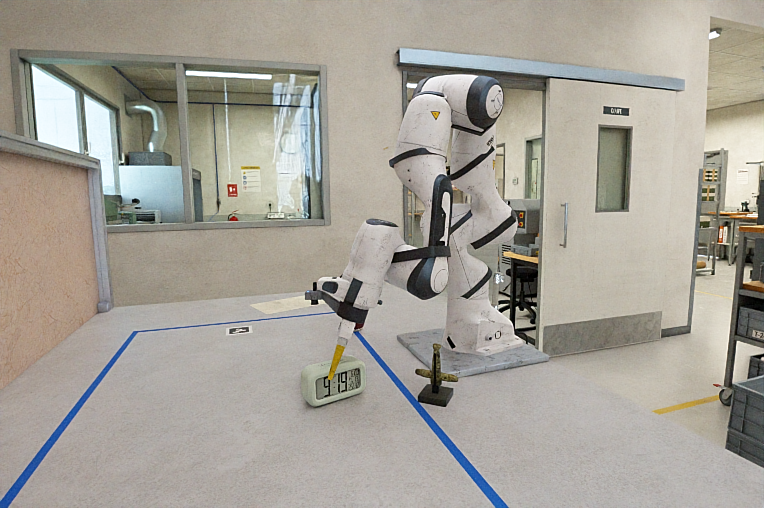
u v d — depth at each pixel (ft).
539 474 2.034
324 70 8.375
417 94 2.908
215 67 7.944
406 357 3.611
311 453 2.245
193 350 3.832
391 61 8.757
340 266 8.963
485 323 3.544
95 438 2.376
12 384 3.085
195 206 21.147
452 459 2.175
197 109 20.969
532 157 19.399
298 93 22.021
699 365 9.872
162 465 2.135
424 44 8.915
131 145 18.589
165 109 20.551
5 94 6.907
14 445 2.285
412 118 2.767
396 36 8.725
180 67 7.631
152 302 7.985
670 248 11.614
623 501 1.823
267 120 21.992
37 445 2.292
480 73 9.359
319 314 5.005
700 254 27.975
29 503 1.828
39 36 6.949
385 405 2.770
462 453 2.225
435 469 2.095
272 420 2.592
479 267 3.515
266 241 8.466
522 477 2.016
